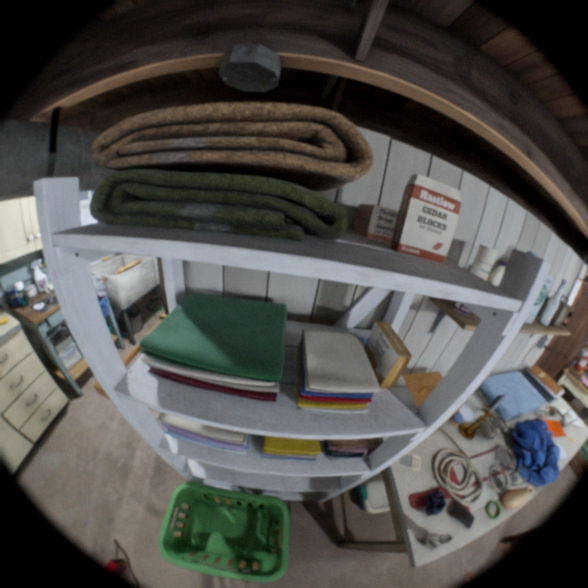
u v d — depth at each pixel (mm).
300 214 214
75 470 513
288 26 162
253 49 168
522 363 911
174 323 423
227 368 336
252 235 220
